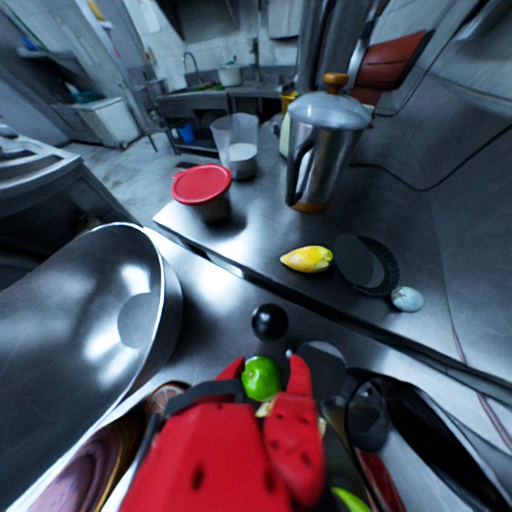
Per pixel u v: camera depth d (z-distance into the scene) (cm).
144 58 366.5
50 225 97.5
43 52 216.3
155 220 36.6
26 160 79.6
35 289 17.1
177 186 29.0
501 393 16.5
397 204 34.0
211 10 119.1
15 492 9.2
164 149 251.4
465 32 48.1
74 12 182.8
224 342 21.8
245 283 26.6
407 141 53.7
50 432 12.4
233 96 123.6
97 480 12.3
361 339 20.2
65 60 229.0
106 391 15.6
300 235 31.1
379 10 41.8
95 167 256.7
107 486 12.6
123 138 276.6
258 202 37.0
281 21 102.1
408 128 57.6
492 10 44.4
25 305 16.4
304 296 25.5
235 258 29.3
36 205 88.4
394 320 20.9
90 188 114.2
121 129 265.1
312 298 24.6
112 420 15.2
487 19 44.7
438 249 26.5
